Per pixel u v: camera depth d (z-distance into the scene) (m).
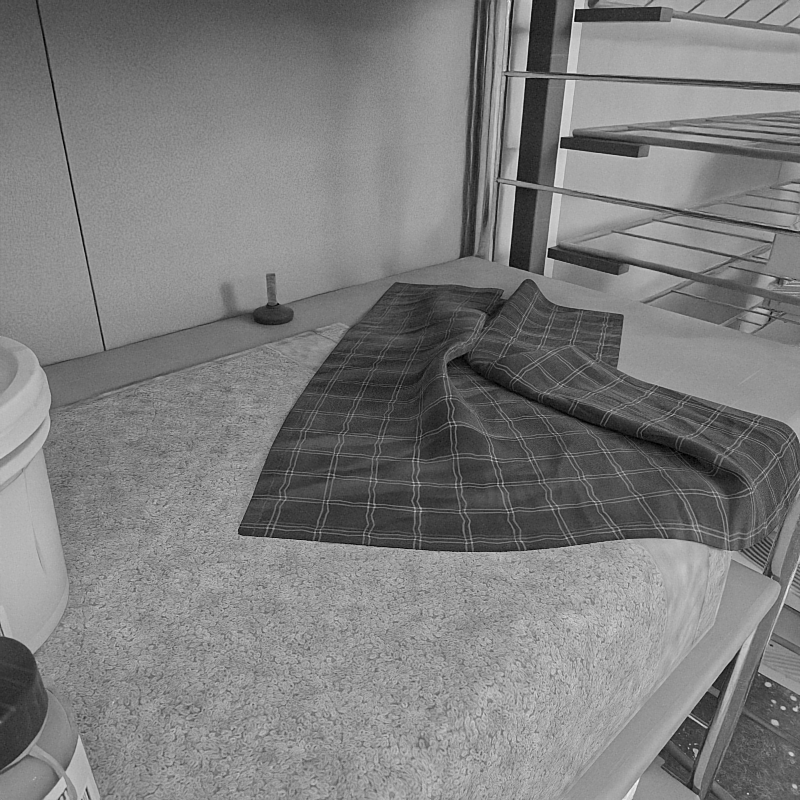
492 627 0.245
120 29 0.425
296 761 0.198
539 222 0.712
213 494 0.318
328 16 0.524
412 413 0.387
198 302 0.533
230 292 0.550
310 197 0.572
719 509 0.319
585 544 0.288
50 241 0.441
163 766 0.196
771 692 1.002
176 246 0.504
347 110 0.567
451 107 0.648
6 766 0.146
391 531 0.294
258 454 0.350
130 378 0.439
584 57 0.762
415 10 0.579
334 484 0.325
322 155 0.565
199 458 0.346
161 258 0.499
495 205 0.698
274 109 0.520
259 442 0.361
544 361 0.433
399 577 0.270
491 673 0.227
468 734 0.211
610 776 0.418
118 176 0.457
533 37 0.640
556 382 0.423
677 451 0.365
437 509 0.309
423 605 0.257
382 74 0.578
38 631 0.229
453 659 0.232
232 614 0.250
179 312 0.525
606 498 0.318
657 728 0.449
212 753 0.200
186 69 0.463
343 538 0.289
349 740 0.204
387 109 0.595
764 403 0.423
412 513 0.306
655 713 0.459
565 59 0.648
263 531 0.292
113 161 0.451
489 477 0.333
